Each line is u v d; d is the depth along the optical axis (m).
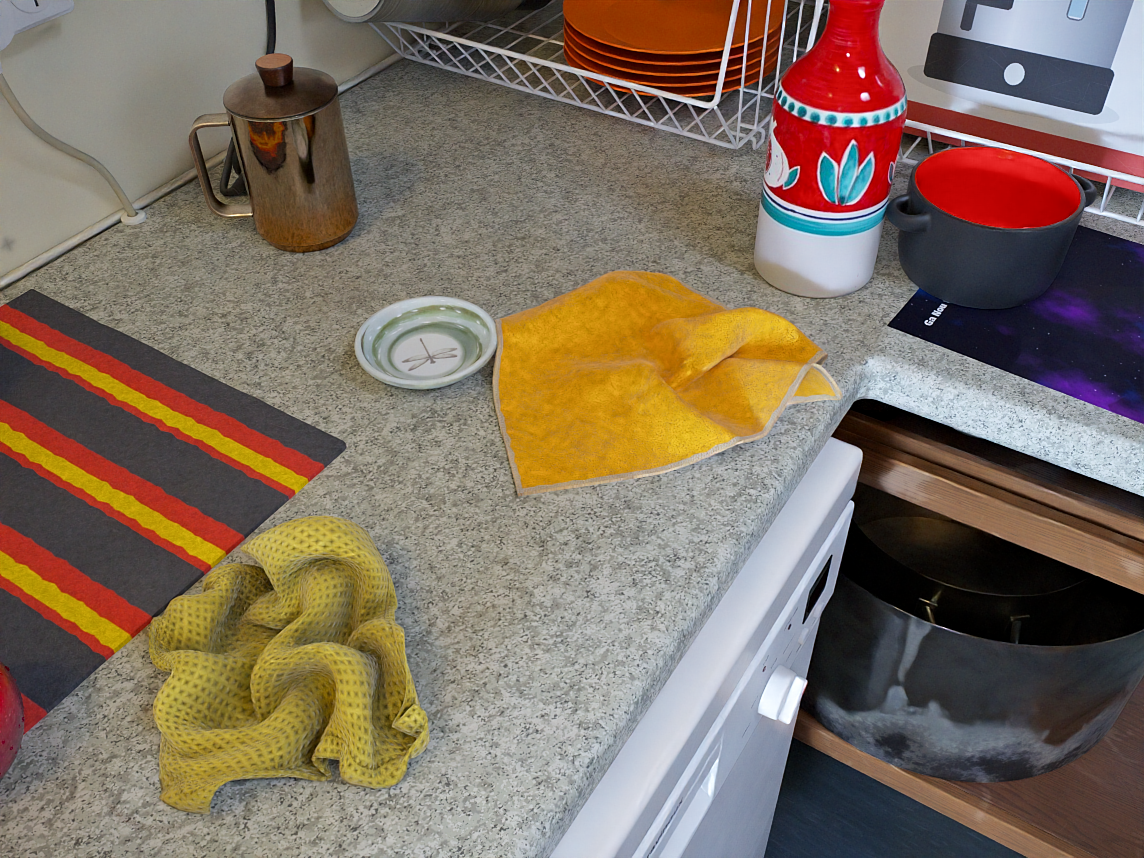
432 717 0.527
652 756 0.570
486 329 0.726
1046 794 1.131
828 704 1.162
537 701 0.533
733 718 0.669
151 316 0.775
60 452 0.665
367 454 0.665
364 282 0.802
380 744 0.505
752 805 0.930
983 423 0.706
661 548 0.605
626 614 0.572
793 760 1.493
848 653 1.089
